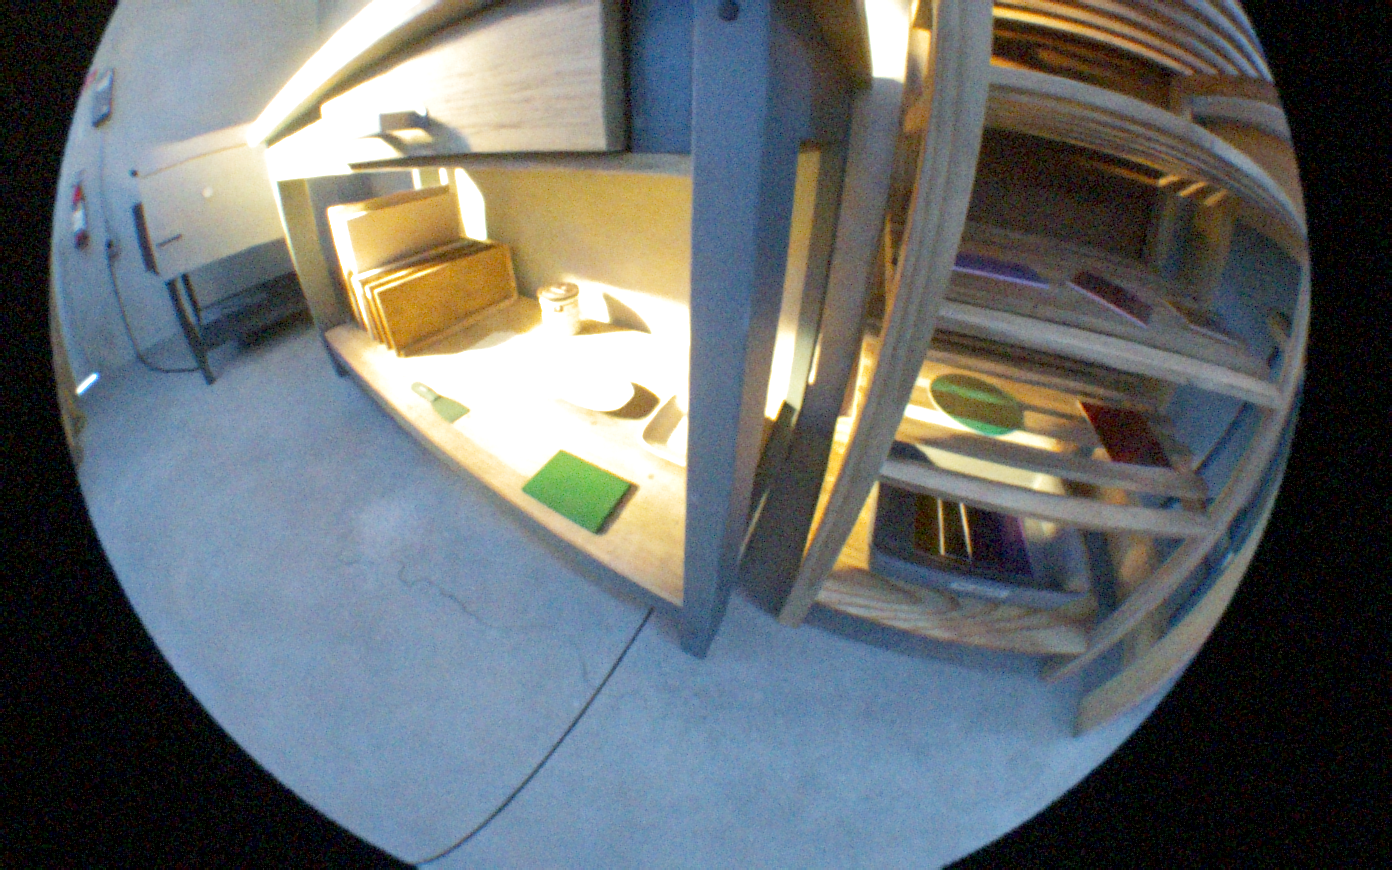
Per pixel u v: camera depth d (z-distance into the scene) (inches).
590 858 6.09
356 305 36.49
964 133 7.79
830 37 10.94
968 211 21.86
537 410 28.20
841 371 31.41
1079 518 8.90
